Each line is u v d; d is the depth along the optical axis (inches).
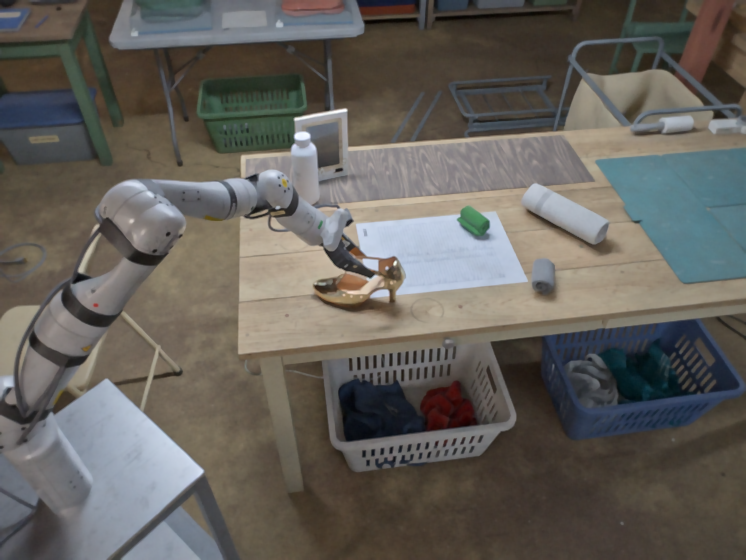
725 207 70.41
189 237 115.23
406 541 74.75
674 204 70.76
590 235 63.80
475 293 60.49
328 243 48.19
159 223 33.30
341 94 155.42
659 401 76.56
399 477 80.75
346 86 158.50
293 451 71.65
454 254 64.57
